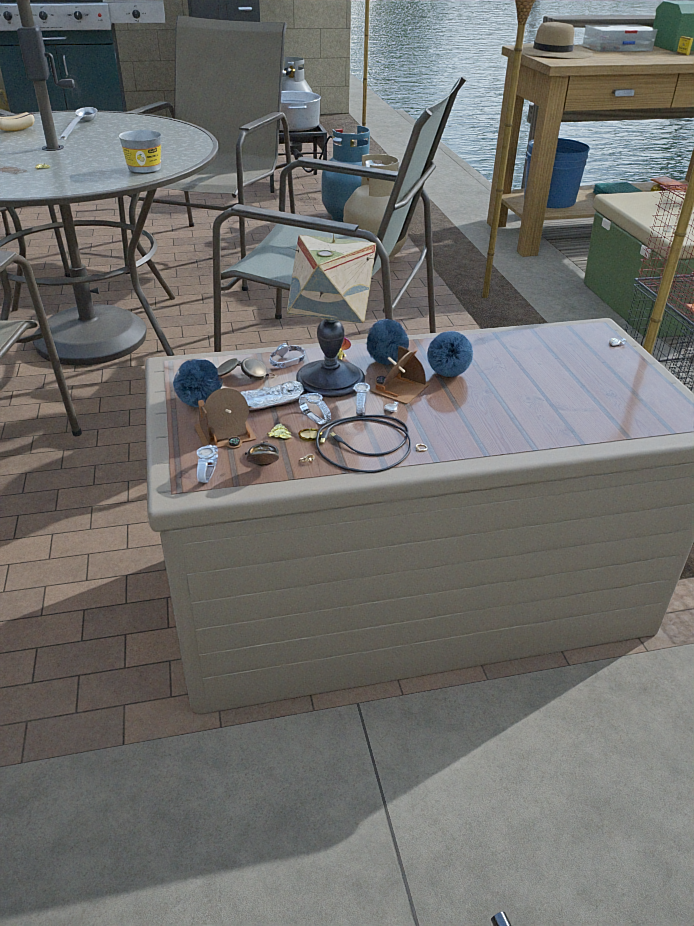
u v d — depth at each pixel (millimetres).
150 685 1692
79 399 2637
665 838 1438
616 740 1604
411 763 1552
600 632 1777
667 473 1508
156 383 1617
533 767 1550
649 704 1677
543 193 3597
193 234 3932
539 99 3444
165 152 2549
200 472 1317
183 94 3555
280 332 3070
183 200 4363
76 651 1764
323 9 5719
